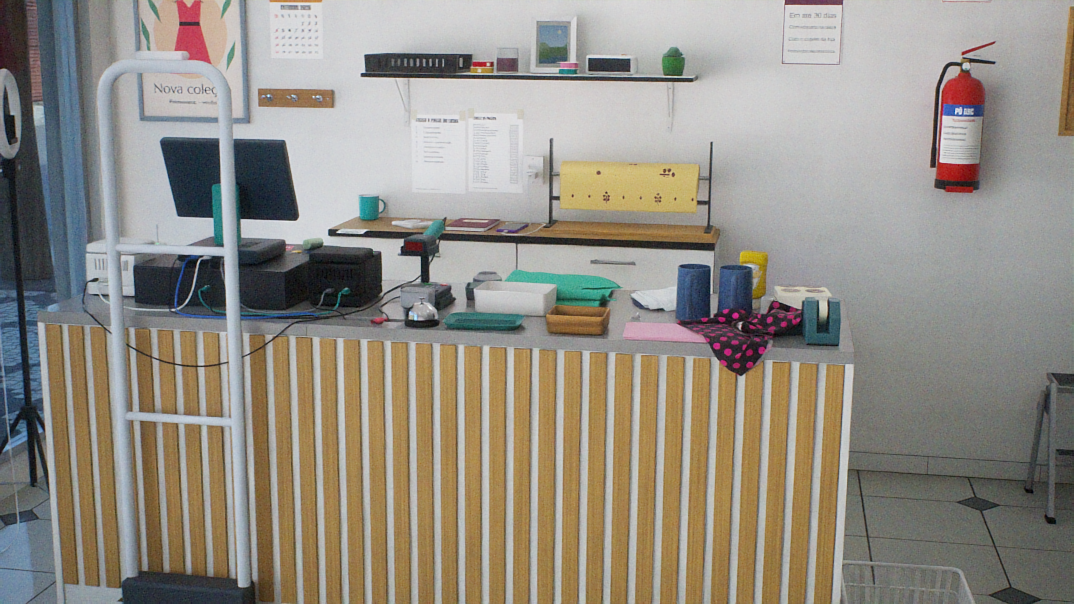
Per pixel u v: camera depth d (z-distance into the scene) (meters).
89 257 3.505
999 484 4.874
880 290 4.872
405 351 3.177
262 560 3.360
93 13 5.087
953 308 4.837
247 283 3.362
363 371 3.216
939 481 4.901
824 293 3.273
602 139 4.947
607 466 3.151
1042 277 4.758
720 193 4.907
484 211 5.085
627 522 3.161
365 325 3.201
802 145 4.819
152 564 3.421
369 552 3.310
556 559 3.222
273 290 3.353
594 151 4.961
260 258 3.426
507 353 3.140
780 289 3.319
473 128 5.027
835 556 3.085
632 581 3.198
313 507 3.304
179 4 5.132
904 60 4.696
